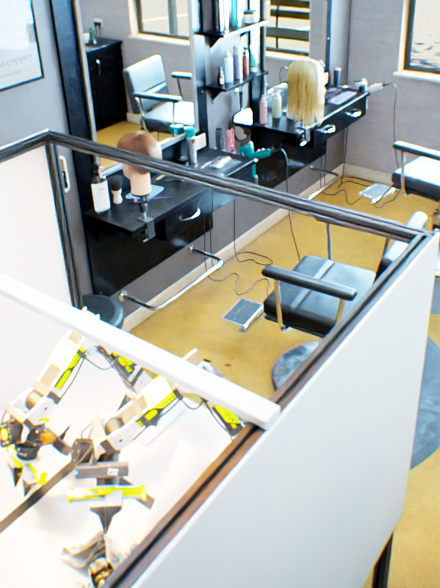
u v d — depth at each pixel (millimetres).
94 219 3167
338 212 1446
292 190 4883
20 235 2029
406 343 1343
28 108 2815
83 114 3046
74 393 2182
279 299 2872
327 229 3264
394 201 4995
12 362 2130
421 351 1461
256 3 3906
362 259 4285
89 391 2187
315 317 2875
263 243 4529
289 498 1013
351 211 1447
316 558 1201
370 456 1330
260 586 1004
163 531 771
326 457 1108
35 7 2717
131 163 1802
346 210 1453
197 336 3656
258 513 927
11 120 2762
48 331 2229
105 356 1888
